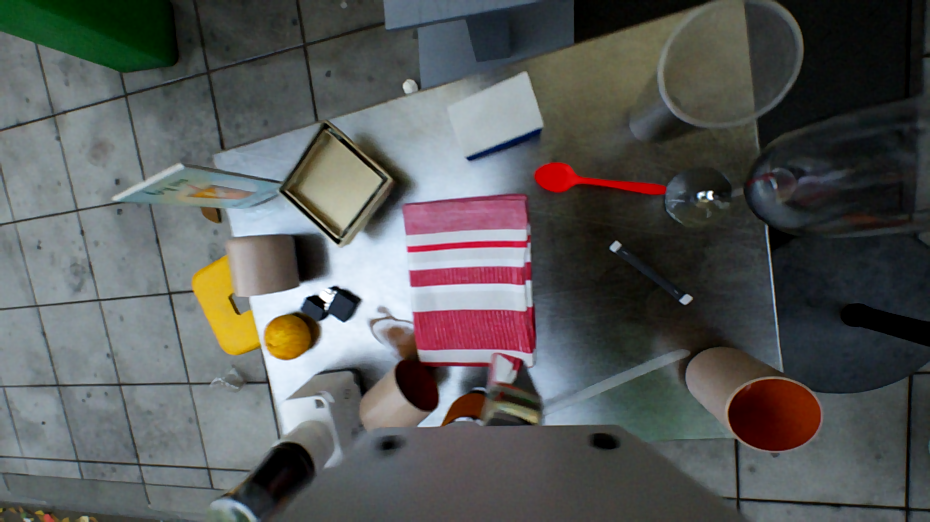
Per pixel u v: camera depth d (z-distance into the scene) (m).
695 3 0.769
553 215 0.376
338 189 0.383
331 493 0.055
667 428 0.381
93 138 1.203
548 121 0.364
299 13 0.980
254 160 0.449
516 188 0.381
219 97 1.069
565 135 0.363
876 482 0.822
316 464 0.355
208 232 1.149
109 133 1.185
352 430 0.420
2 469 1.591
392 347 0.442
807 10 0.728
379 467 0.065
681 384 0.371
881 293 0.700
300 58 0.994
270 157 0.443
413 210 0.389
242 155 0.452
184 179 0.313
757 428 0.318
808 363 0.756
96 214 1.248
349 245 0.436
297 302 0.465
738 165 0.332
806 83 0.745
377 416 0.369
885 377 0.733
